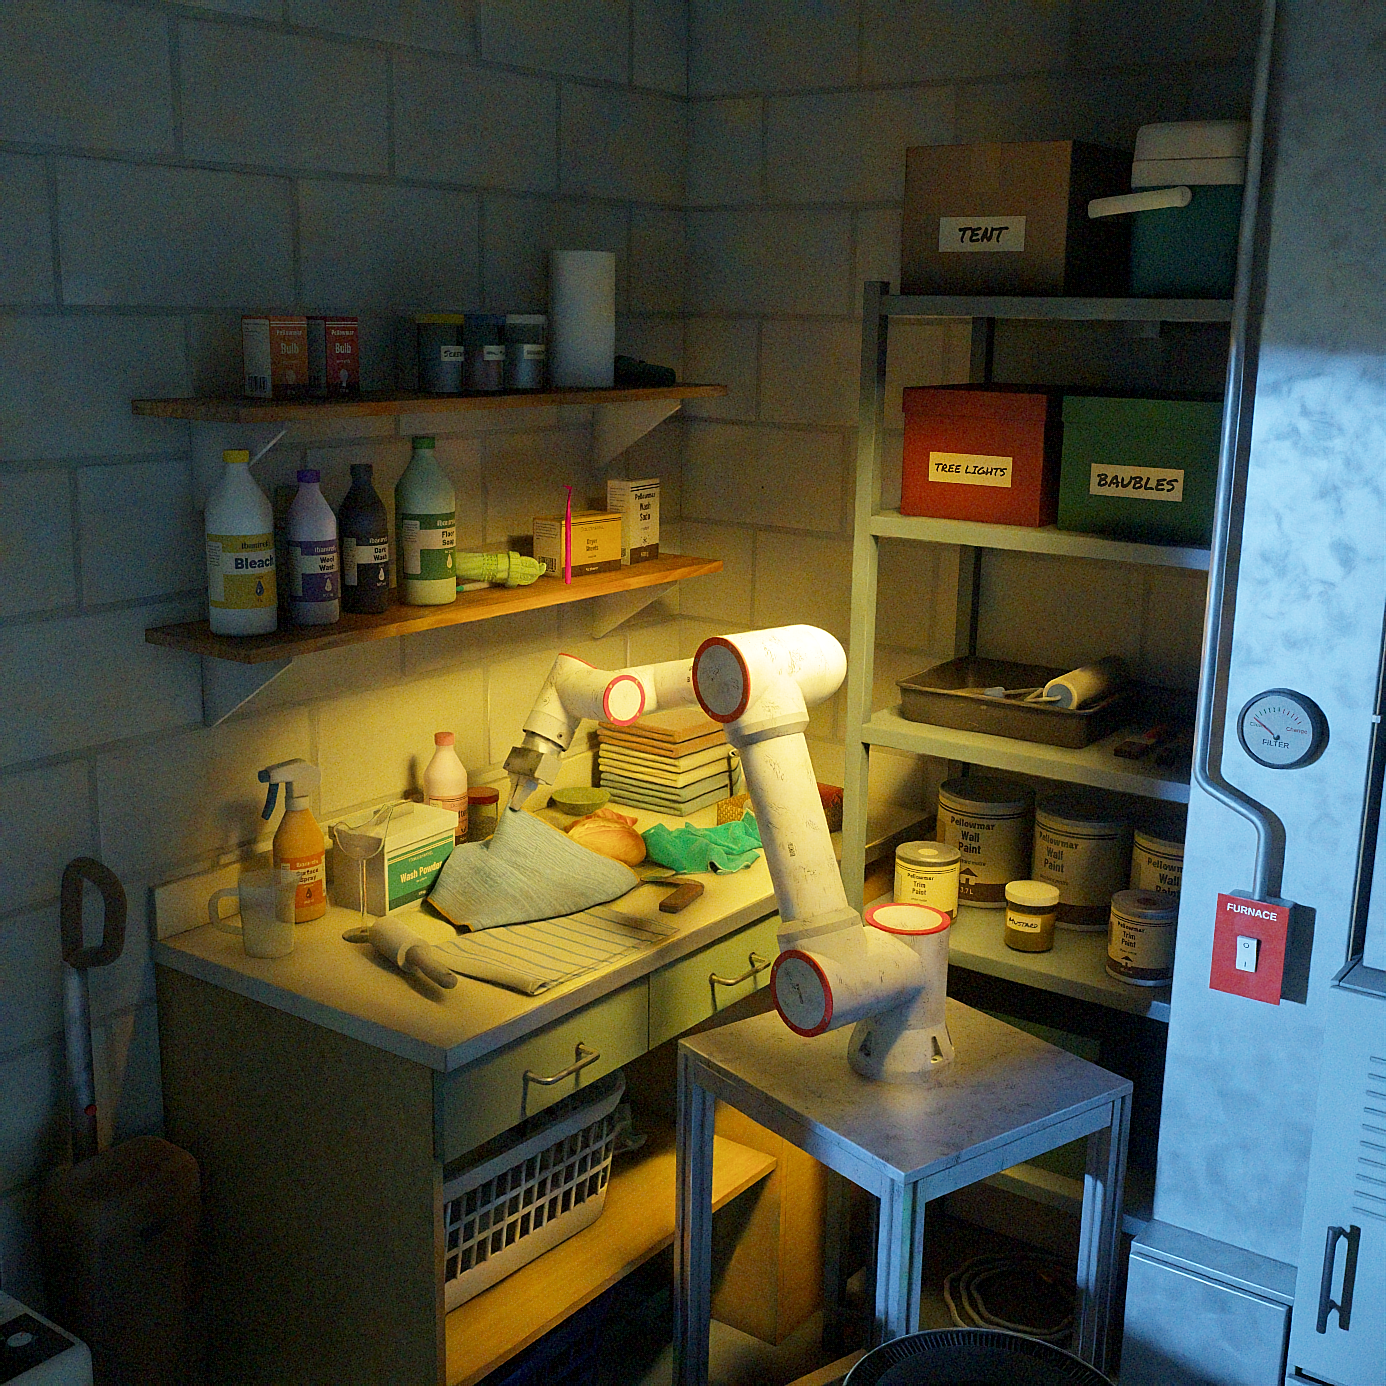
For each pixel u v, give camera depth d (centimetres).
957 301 248.5
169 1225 229.5
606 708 253.9
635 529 301.7
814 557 319.3
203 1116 245.9
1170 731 264.8
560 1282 253.9
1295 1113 215.9
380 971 234.9
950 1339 144.0
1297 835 209.4
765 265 314.4
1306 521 202.0
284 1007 229.1
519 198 285.2
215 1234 249.4
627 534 300.7
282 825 249.8
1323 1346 208.6
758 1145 294.2
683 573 300.0
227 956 239.2
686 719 312.7
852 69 296.7
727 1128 297.8
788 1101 221.4
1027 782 300.9
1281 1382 224.8
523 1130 299.7
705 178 318.9
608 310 280.8
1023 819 284.9
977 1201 322.9
